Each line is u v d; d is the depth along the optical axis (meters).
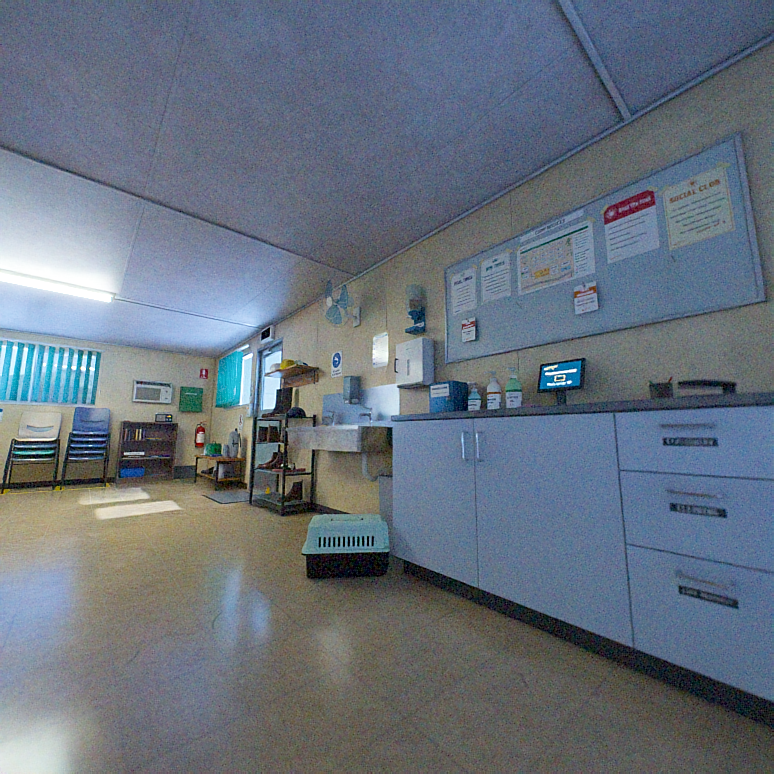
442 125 1.785
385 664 1.210
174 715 0.985
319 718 0.977
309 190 2.261
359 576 1.958
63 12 1.316
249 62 1.488
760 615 0.939
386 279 3.111
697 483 1.059
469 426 1.704
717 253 1.438
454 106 1.682
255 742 0.900
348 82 1.570
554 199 2.002
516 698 1.056
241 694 1.067
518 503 1.479
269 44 1.419
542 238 2.020
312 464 3.703
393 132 1.827
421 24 1.348
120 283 3.662
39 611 1.562
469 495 1.666
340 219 2.562
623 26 1.351
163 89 1.606
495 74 1.533
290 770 0.825
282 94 1.627
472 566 1.617
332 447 2.806
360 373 3.273
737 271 1.388
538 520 1.409
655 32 1.371
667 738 0.918
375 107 1.689
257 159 2.010
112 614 1.539
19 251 3.032
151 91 1.616
